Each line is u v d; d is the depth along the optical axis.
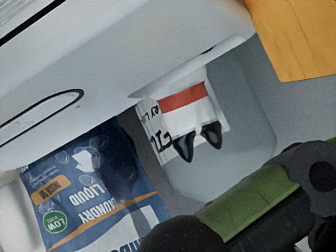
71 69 0.151
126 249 0.470
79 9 0.132
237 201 0.105
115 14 0.129
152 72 0.193
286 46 0.187
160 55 0.177
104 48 0.146
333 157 0.113
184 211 0.521
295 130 0.452
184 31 0.163
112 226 0.476
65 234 0.501
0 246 0.573
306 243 0.457
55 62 0.140
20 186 0.644
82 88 0.173
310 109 0.443
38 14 0.137
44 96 0.164
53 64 0.141
